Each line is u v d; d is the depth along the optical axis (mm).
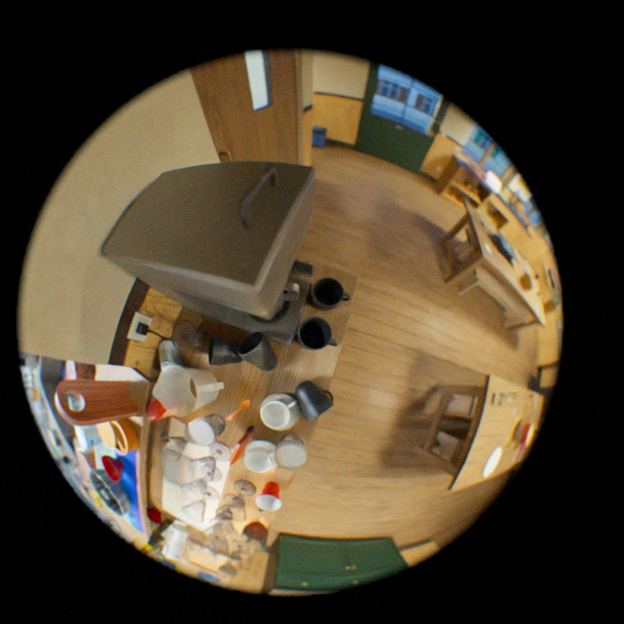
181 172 226
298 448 417
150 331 479
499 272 863
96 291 265
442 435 1172
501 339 1399
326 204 1881
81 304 225
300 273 311
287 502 1165
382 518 1012
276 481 490
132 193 256
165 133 218
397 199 1926
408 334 1503
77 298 210
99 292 275
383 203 1895
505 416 560
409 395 1372
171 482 456
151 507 389
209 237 177
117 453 358
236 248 171
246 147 635
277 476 496
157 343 558
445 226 1827
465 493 872
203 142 359
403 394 1379
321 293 620
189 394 566
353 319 1555
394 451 1248
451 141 1045
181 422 547
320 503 1149
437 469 1116
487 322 1474
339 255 1704
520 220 976
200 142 349
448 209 1935
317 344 588
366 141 1959
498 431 542
